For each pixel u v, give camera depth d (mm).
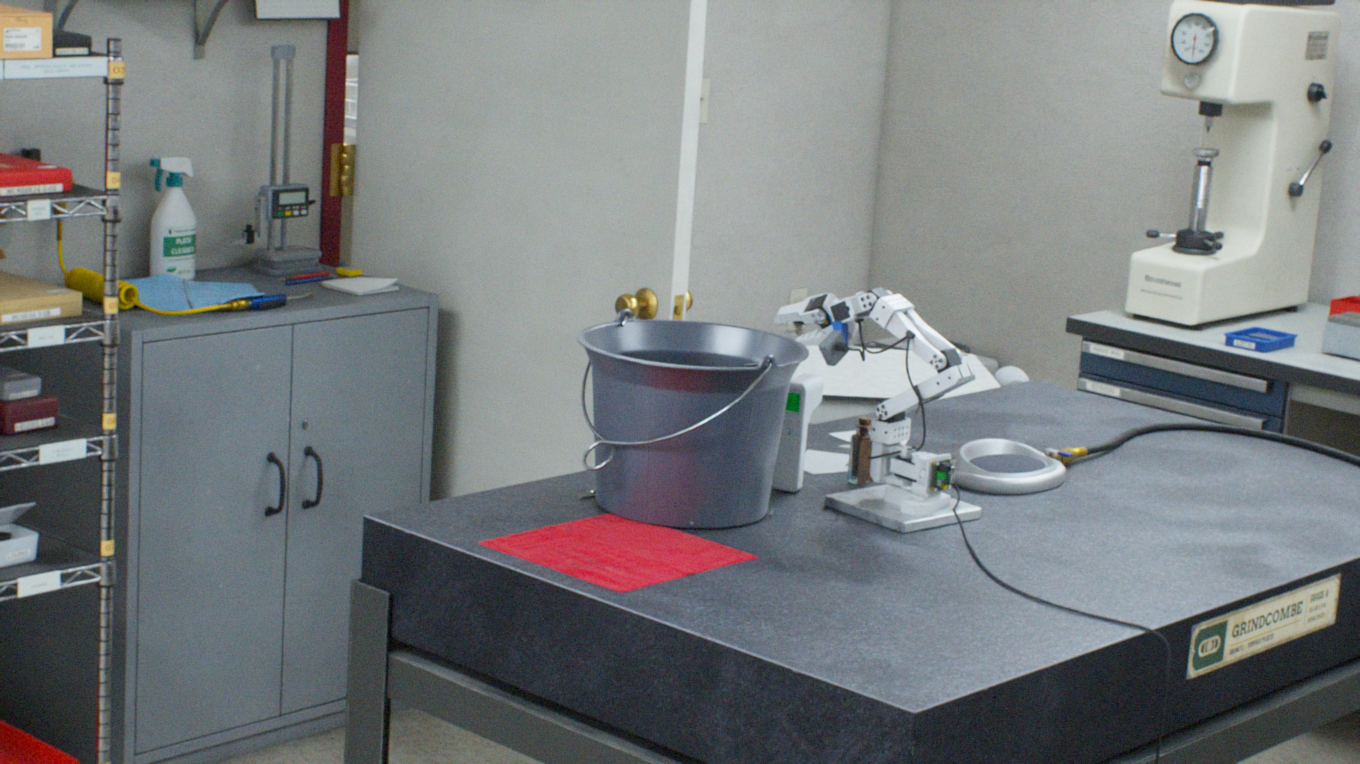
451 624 3153
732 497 3286
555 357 5022
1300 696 3325
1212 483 3718
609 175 4852
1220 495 3651
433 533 3184
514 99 5023
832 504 3429
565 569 3068
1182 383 5406
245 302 4785
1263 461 3877
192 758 4865
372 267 5408
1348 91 5848
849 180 6746
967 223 6641
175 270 5015
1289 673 3293
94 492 4691
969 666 2814
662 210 4760
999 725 2786
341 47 5337
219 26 5105
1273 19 5438
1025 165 6492
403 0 5234
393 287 5088
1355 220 5875
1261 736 3262
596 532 3236
